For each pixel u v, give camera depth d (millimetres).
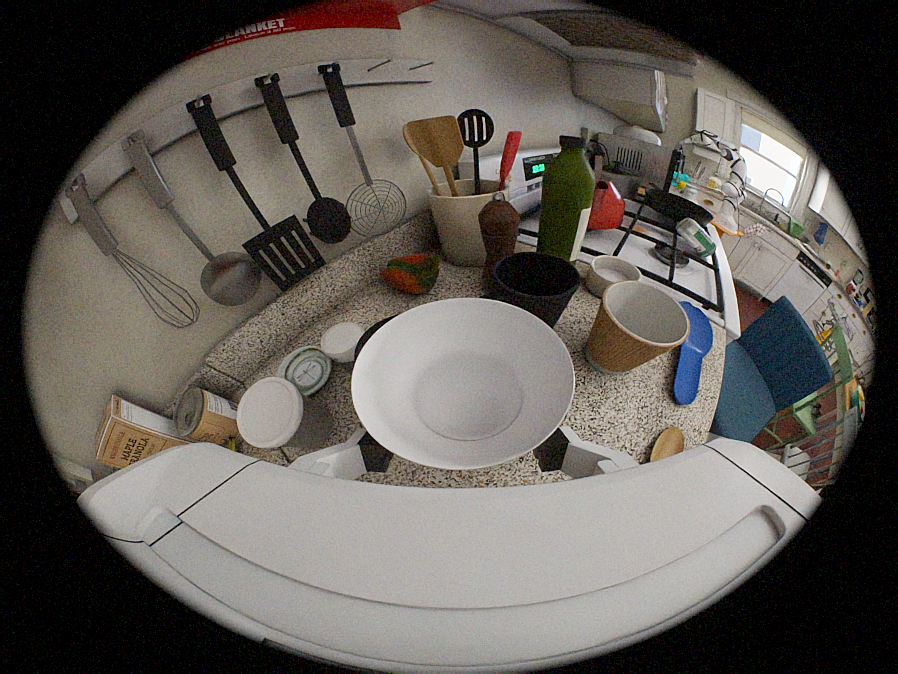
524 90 329
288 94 116
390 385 116
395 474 224
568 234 296
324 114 181
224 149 115
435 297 394
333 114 189
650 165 637
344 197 308
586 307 341
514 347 121
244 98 84
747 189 782
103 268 84
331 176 268
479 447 96
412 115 262
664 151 524
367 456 84
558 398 86
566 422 239
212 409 222
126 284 124
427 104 257
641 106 350
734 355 620
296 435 203
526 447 71
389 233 399
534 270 276
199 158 116
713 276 366
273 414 201
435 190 355
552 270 263
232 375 306
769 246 797
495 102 326
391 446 76
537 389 108
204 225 181
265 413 203
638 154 629
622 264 341
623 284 225
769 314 469
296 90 117
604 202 382
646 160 629
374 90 185
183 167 108
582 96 440
